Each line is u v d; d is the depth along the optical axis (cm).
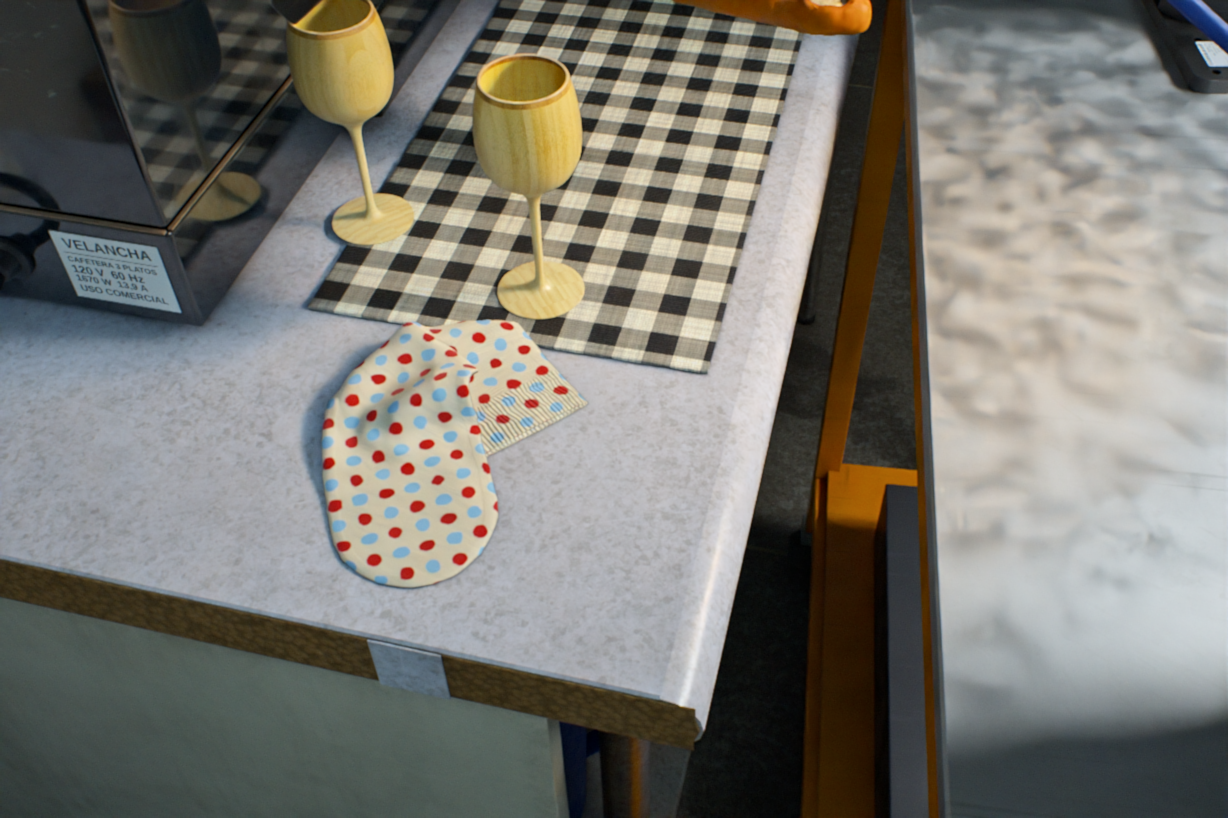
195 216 64.2
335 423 61.9
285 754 67.0
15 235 65.0
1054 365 60.7
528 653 53.2
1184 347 61.4
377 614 54.7
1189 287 64.6
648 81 84.5
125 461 61.3
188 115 62.1
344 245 73.0
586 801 108.9
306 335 67.5
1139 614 50.5
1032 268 65.8
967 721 47.3
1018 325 62.7
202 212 64.8
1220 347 61.4
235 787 72.6
